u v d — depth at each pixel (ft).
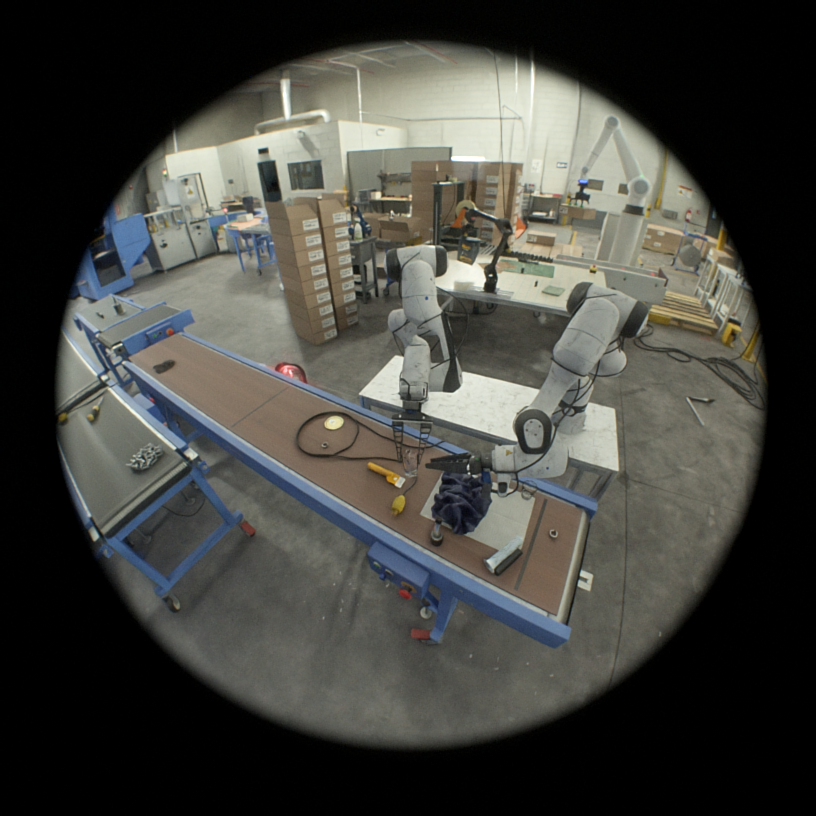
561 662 4.070
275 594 4.956
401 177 26.013
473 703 3.734
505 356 10.805
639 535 5.599
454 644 4.385
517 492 3.551
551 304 7.912
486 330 12.361
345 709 3.679
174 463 3.659
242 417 4.627
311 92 35.024
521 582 2.769
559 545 3.033
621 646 4.112
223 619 4.571
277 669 4.056
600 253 15.380
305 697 3.774
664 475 6.677
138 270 22.868
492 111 29.179
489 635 4.464
